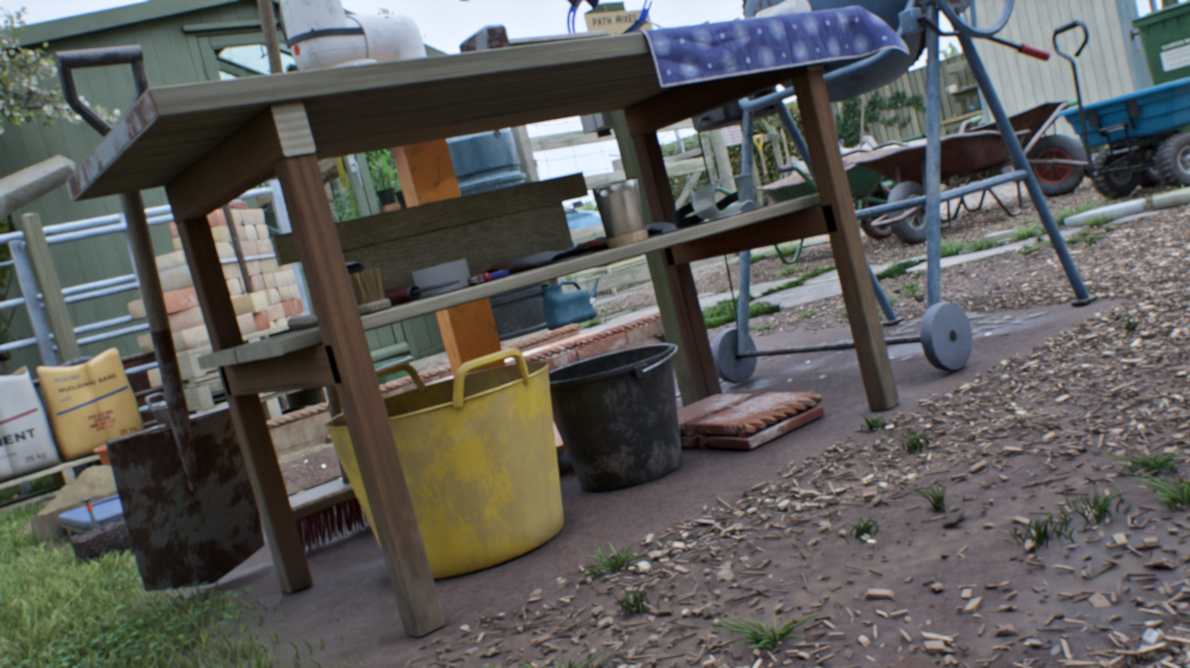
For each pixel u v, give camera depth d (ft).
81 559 8.427
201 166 5.366
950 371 7.404
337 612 5.424
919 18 7.501
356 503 7.176
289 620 5.530
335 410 6.936
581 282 23.728
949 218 20.587
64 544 9.677
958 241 15.952
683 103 7.454
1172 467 4.362
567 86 6.138
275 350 4.751
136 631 5.672
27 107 17.484
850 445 6.145
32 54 17.330
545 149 23.429
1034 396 6.209
